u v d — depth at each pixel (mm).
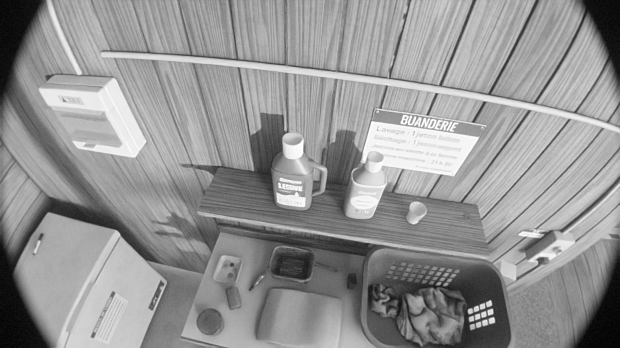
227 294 1156
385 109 719
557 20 477
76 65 733
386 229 872
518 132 700
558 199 866
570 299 2055
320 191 850
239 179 975
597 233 975
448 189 916
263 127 833
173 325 1857
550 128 670
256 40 629
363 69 645
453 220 905
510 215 971
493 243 1132
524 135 703
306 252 1287
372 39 588
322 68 659
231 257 1302
